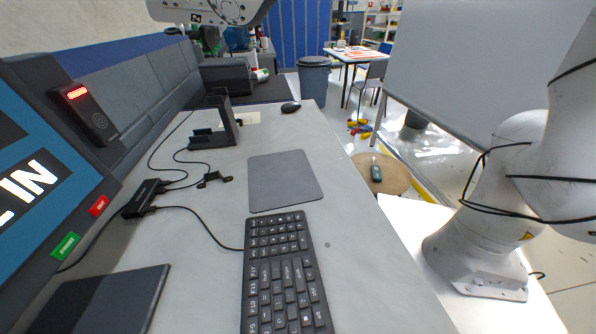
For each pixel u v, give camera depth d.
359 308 0.291
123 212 0.422
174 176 0.545
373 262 0.343
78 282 0.319
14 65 0.230
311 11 4.300
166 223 0.421
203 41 0.462
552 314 0.403
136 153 0.600
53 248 0.239
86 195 0.285
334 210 0.434
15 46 0.363
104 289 0.310
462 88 1.062
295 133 0.716
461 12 1.009
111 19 0.605
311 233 0.391
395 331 0.269
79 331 0.269
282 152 0.614
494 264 0.390
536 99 0.775
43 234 0.229
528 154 0.275
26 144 0.225
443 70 1.158
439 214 0.605
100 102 0.526
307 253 0.346
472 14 0.959
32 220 0.221
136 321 0.276
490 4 0.880
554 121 0.234
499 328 0.388
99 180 0.308
